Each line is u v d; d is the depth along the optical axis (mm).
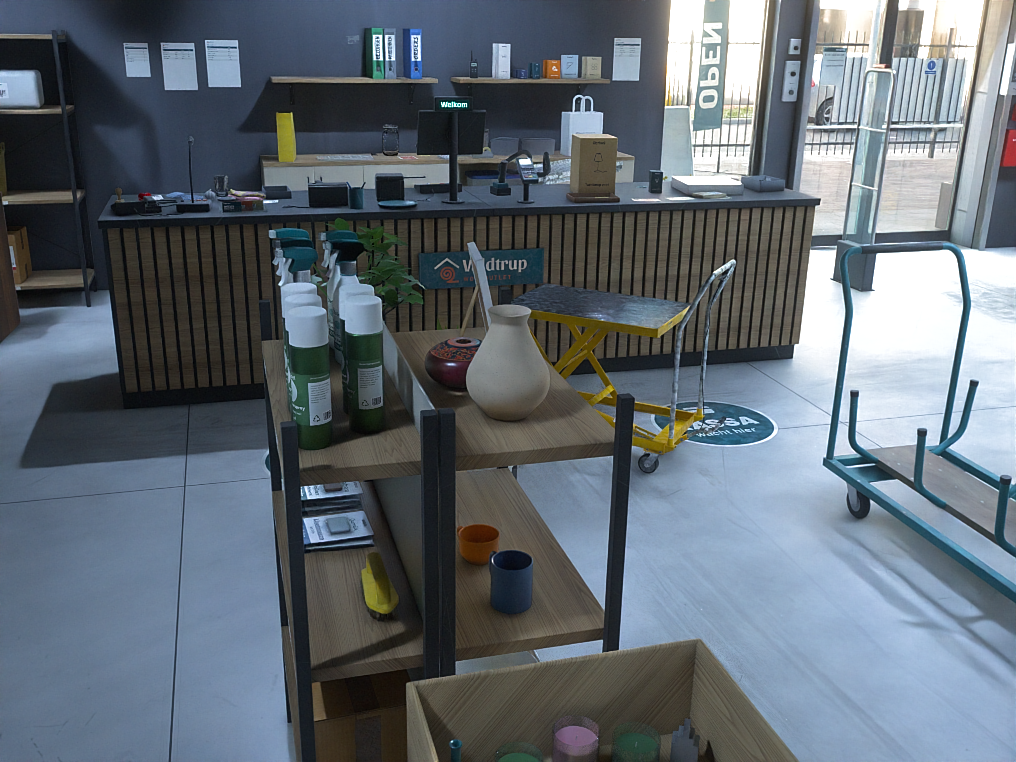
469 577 2052
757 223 5307
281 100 6834
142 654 2929
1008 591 2996
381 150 7123
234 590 3269
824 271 7820
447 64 7049
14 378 5180
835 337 6115
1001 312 6733
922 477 3658
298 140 6950
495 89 7196
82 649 2948
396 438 1758
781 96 7802
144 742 2570
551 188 5520
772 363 5612
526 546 2179
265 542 3576
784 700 2773
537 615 1922
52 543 3545
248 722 2650
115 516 3747
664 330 4025
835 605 3239
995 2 8256
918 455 3363
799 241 5410
